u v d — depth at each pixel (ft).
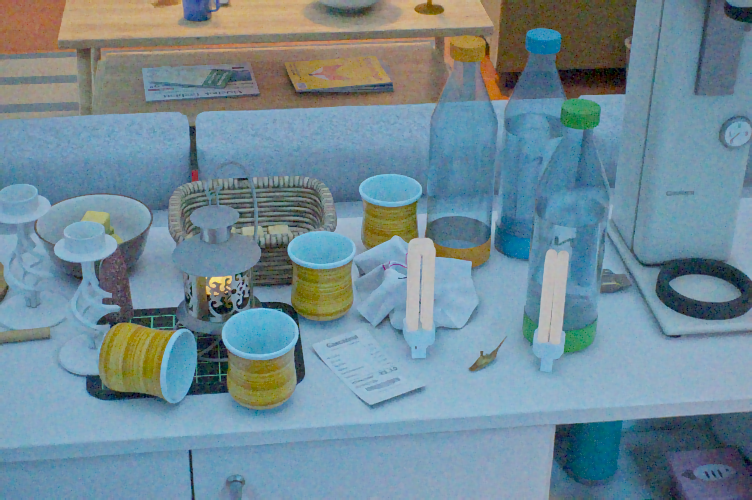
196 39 11.411
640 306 5.282
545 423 4.714
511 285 5.406
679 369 4.911
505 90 14.069
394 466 4.775
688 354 4.997
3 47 14.906
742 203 6.051
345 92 12.520
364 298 5.299
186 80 12.601
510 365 4.917
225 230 4.737
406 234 5.490
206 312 4.807
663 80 5.043
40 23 15.572
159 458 4.621
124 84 12.606
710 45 4.937
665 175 5.224
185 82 12.559
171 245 5.647
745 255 5.644
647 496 6.213
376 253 5.305
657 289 5.256
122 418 4.609
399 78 12.830
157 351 4.548
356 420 4.617
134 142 6.452
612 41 13.838
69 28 11.494
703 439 6.589
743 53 5.001
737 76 5.046
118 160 6.388
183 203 5.570
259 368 4.492
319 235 5.164
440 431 4.671
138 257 5.385
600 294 5.356
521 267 5.531
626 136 5.518
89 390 4.730
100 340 4.887
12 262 5.507
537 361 4.942
